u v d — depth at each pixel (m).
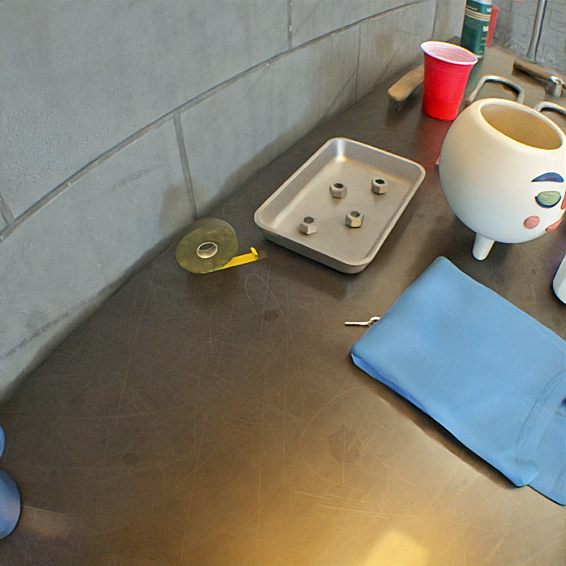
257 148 0.586
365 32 0.667
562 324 0.419
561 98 0.802
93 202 0.397
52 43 0.271
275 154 0.631
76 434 0.352
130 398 0.377
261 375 0.394
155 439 0.353
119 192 0.420
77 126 0.338
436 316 0.415
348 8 0.587
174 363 0.401
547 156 0.349
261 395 0.381
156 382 0.388
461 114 0.412
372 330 0.401
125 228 0.452
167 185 0.476
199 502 0.319
